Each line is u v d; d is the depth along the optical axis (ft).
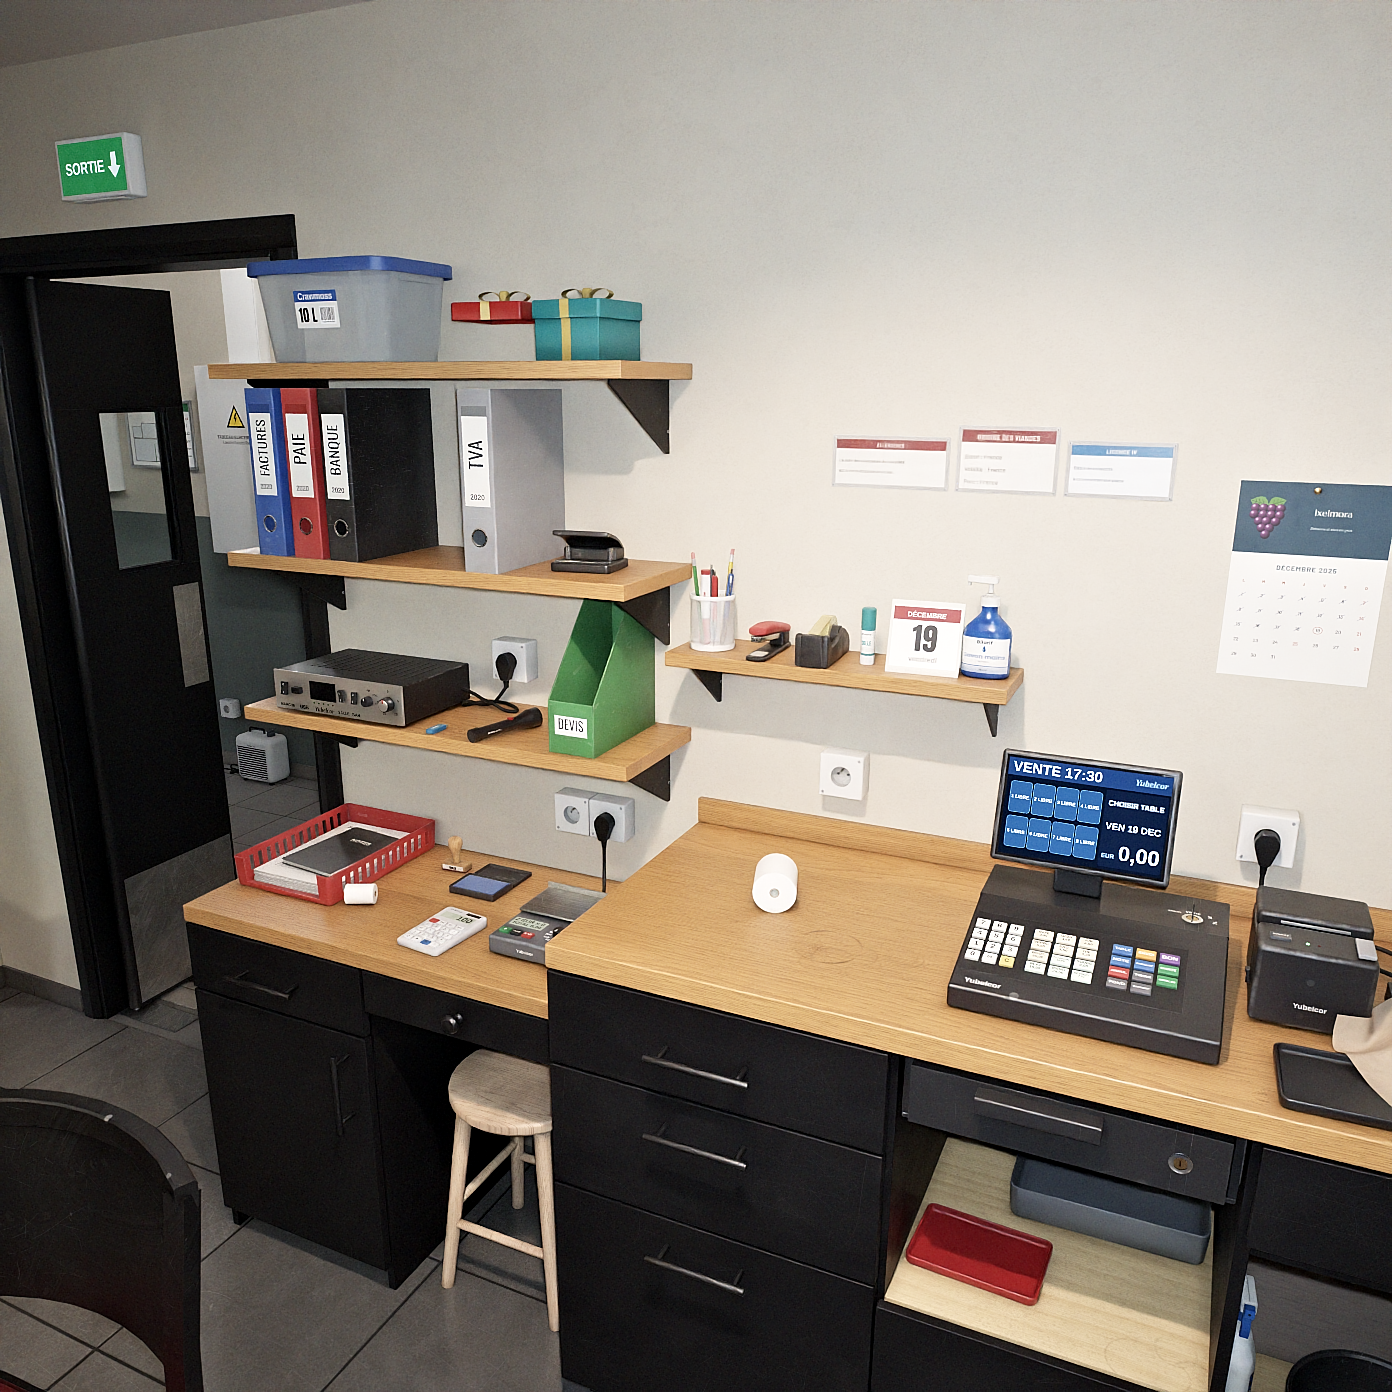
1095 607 6.016
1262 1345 6.574
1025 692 6.286
